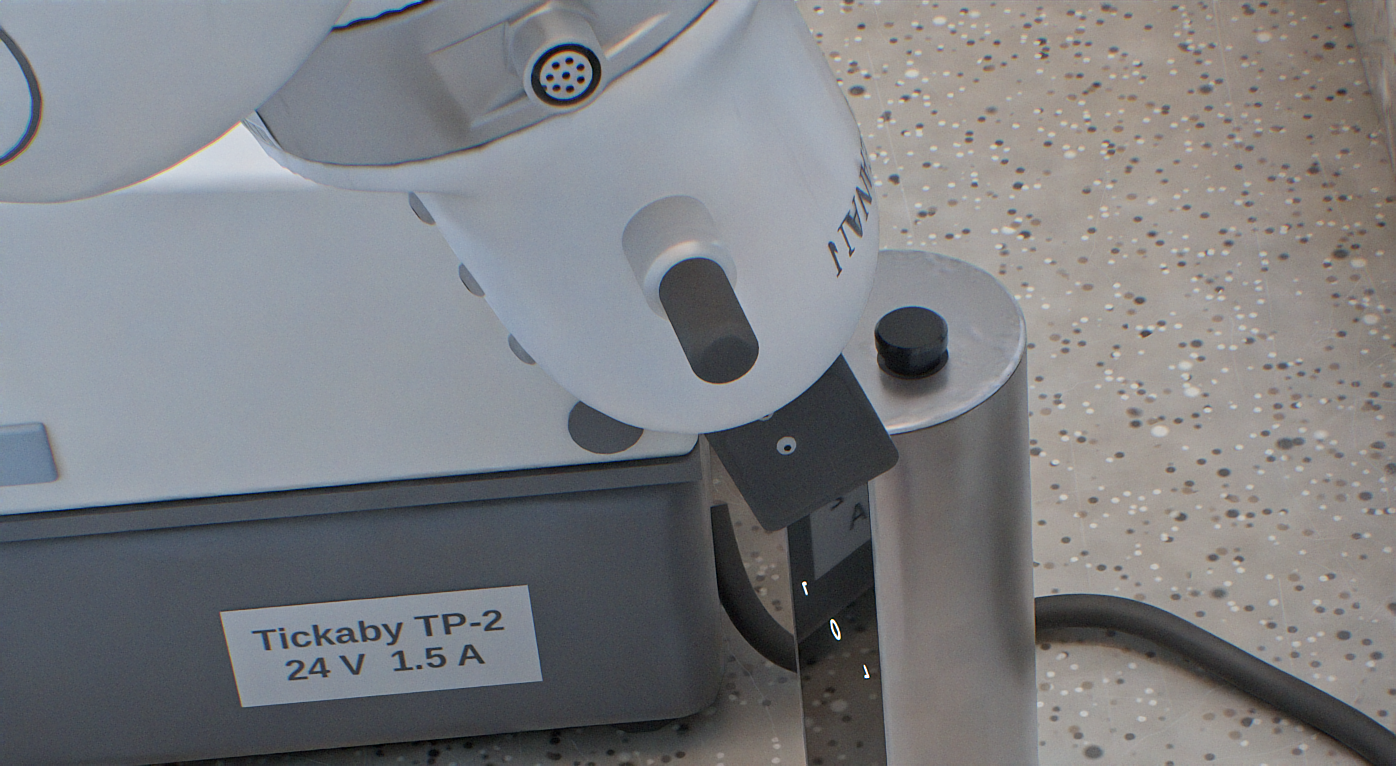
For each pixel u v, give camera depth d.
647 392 0.478
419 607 0.643
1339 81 0.791
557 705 0.662
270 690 0.655
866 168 0.489
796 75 0.470
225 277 0.593
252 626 0.644
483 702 0.660
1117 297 0.748
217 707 0.657
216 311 0.597
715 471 0.722
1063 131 0.785
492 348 0.605
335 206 0.584
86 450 0.616
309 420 0.614
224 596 0.639
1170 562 0.697
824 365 0.482
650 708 0.663
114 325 0.598
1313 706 0.662
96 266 0.590
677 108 0.450
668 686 0.660
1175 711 0.671
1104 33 0.807
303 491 0.626
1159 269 0.753
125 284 0.593
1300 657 0.678
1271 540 0.699
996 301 0.546
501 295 0.480
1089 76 0.797
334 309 0.598
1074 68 0.800
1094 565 0.698
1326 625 0.683
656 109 0.448
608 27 0.441
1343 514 0.703
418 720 0.662
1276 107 0.786
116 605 0.640
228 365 0.605
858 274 0.483
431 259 0.592
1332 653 0.678
